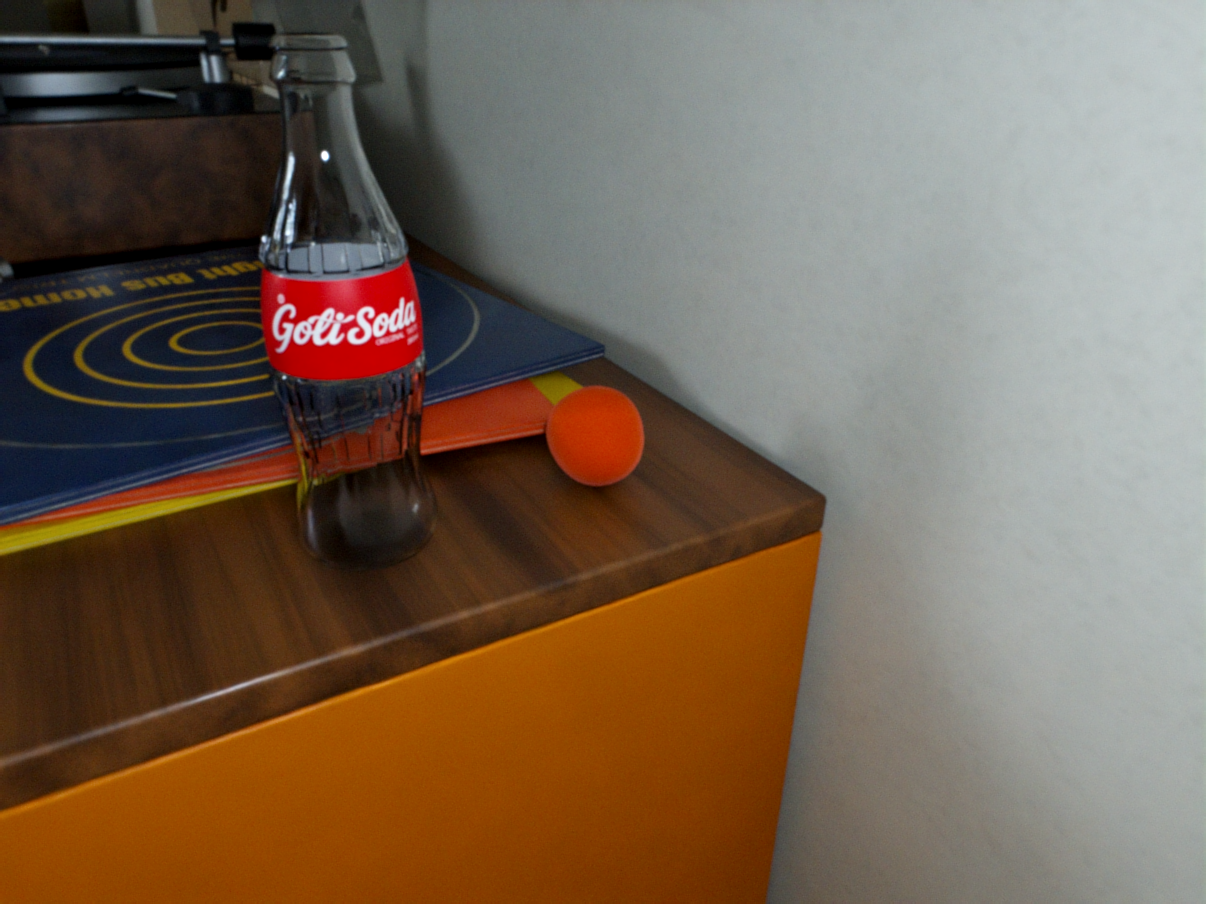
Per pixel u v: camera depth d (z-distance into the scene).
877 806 0.414
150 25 2.055
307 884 0.317
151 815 0.273
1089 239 0.269
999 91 0.283
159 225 0.657
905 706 0.383
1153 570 0.274
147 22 2.090
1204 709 0.270
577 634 0.335
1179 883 0.290
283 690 0.279
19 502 0.323
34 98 0.684
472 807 0.345
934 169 0.310
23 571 0.320
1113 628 0.290
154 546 0.336
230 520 0.353
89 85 0.692
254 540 0.341
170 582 0.316
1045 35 0.266
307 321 0.276
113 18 2.438
